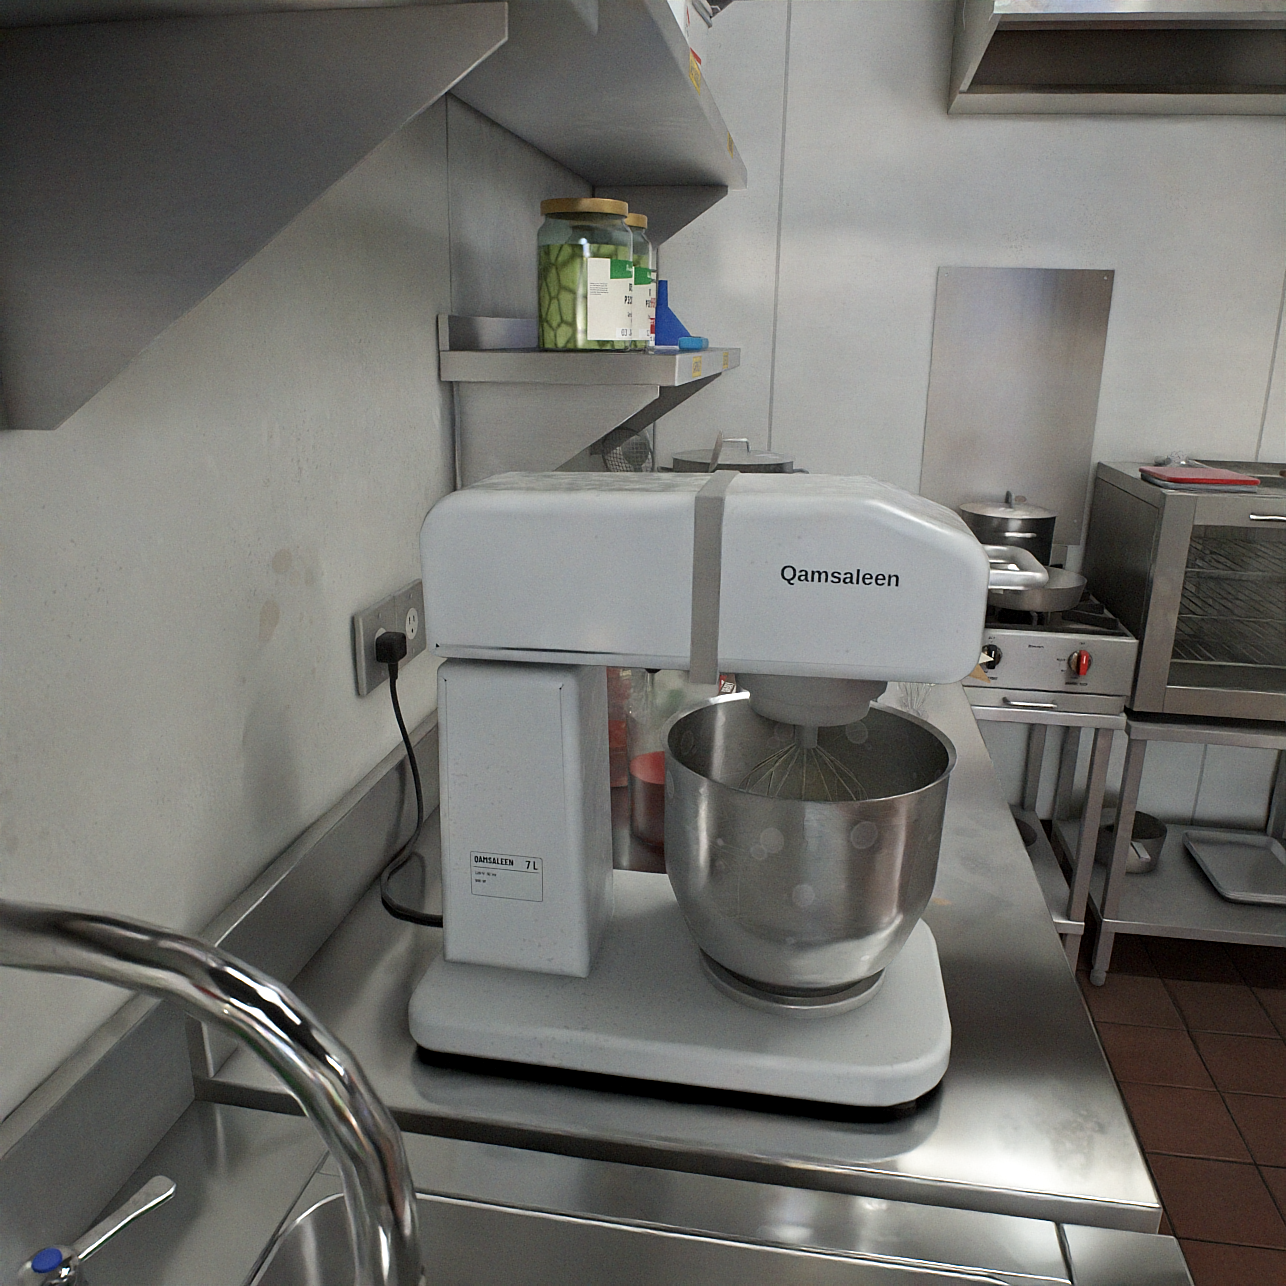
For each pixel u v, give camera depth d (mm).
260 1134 721
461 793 804
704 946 806
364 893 1037
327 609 972
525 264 1530
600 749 861
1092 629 2146
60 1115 608
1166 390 2566
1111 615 2292
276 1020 320
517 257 1489
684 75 1083
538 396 1253
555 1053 774
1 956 326
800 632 716
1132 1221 674
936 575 690
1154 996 2378
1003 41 2242
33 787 607
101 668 661
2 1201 564
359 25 475
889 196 2553
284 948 876
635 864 1106
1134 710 2212
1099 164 2455
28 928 326
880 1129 737
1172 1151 1912
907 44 2454
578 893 815
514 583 741
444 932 846
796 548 701
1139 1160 709
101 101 505
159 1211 653
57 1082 623
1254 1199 1801
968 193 2521
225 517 792
